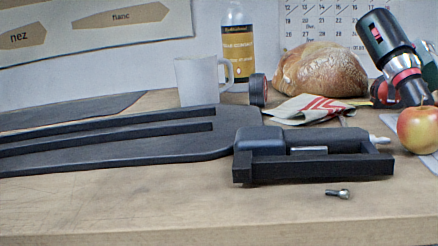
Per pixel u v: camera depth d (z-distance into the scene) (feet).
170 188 1.223
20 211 1.135
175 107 2.211
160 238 1.032
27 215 1.107
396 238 1.062
